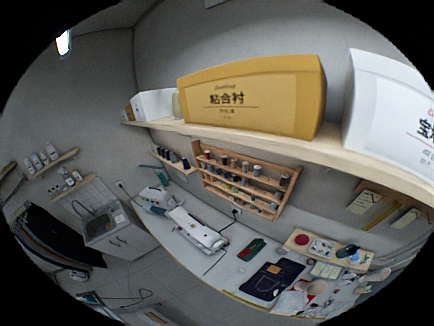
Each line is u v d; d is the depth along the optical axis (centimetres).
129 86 78.5
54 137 47.5
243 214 81.7
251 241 77.2
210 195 98.8
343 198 30.5
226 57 29.4
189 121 25.5
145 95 36.3
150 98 38.2
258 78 11.9
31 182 31.1
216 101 18.0
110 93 70.1
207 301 53.6
